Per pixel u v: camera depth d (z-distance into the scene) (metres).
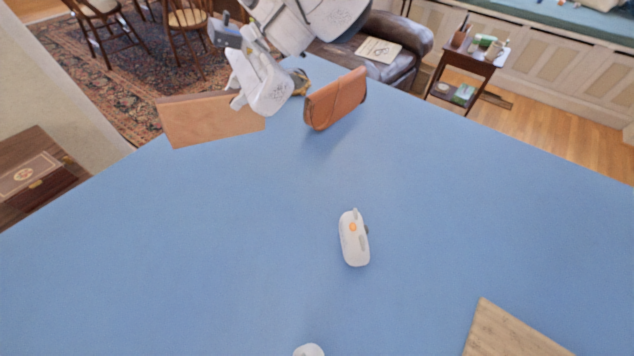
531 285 0.549
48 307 0.486
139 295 0.506
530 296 0.535
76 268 0.531
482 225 0.632
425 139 0.808
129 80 2.371
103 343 0.456
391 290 0.531
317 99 0.701
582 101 2.259
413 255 0.578
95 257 0.546
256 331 0.478
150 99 2.216
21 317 0.475
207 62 2.608
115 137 1.189
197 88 2.337
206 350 0.457
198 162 0.714
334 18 0.308
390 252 0.580
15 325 0.467
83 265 0.536
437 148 0.786
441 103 2.362
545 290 0.544
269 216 0.623
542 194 0.697
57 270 0.527
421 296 0.527
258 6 0.377
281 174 0.701
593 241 0.618
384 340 0.477
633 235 0.632
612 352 0.480
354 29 0.327
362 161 0.742
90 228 0.585
